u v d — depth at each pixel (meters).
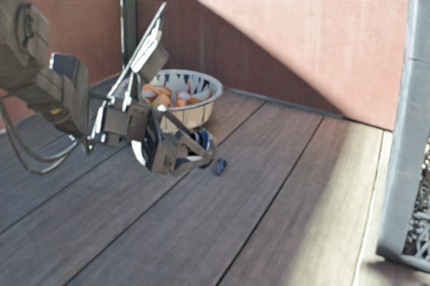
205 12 1.294
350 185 0.809
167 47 1.425
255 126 1.071
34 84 0.284
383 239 0.582
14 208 0.706
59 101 0.358
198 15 1.312
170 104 1.105
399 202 0.549
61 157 0.405
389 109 1.047
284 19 1.151
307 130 1.056
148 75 0.497
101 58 1.373
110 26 1.380
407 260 0.565
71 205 0.729
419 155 0.510
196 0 1.298
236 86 1.318
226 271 0.601
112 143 0.493
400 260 0.573
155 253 0.624
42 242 0.626
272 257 0.619
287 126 1.076
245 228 0.686
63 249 0.616
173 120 0.600
